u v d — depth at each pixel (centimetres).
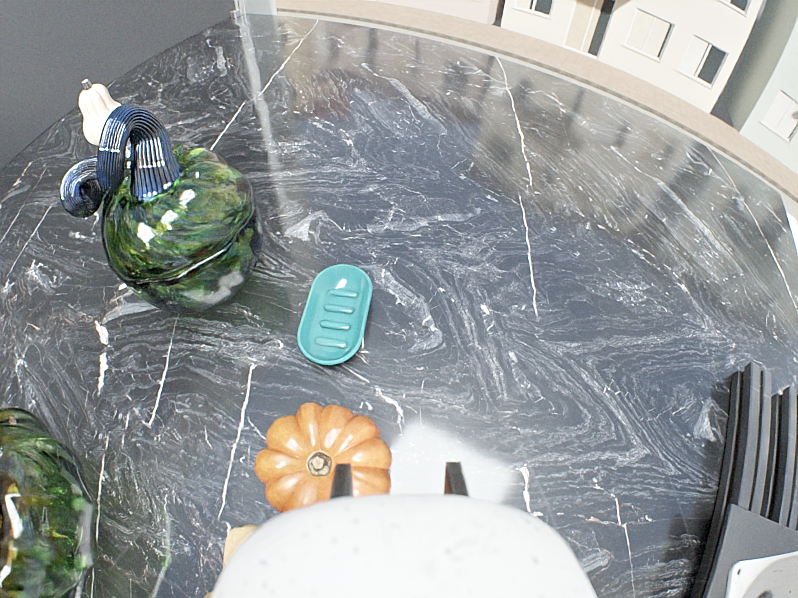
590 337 30.0
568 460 24.6
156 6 55.3
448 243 34.8
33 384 25.1
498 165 41.6
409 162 41.1
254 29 67.0
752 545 16.9
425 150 42.5
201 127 45.2
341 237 34.8
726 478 22.3
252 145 42.6
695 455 24.4
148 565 19.2
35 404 24.2
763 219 41.3
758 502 19.1
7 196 39.2
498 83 53.5
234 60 57.5
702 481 23.2
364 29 65.3
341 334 28.8
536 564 5.0
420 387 27.4
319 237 34.7
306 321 28.2
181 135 44.3
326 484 19.0
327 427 20.6
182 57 60.4
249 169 40.0
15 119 41.6
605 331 30.4
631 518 22.1
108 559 18.8
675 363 28.8
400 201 37.6
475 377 28.0
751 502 19.4
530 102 50.7
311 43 60.9
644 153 46.1
